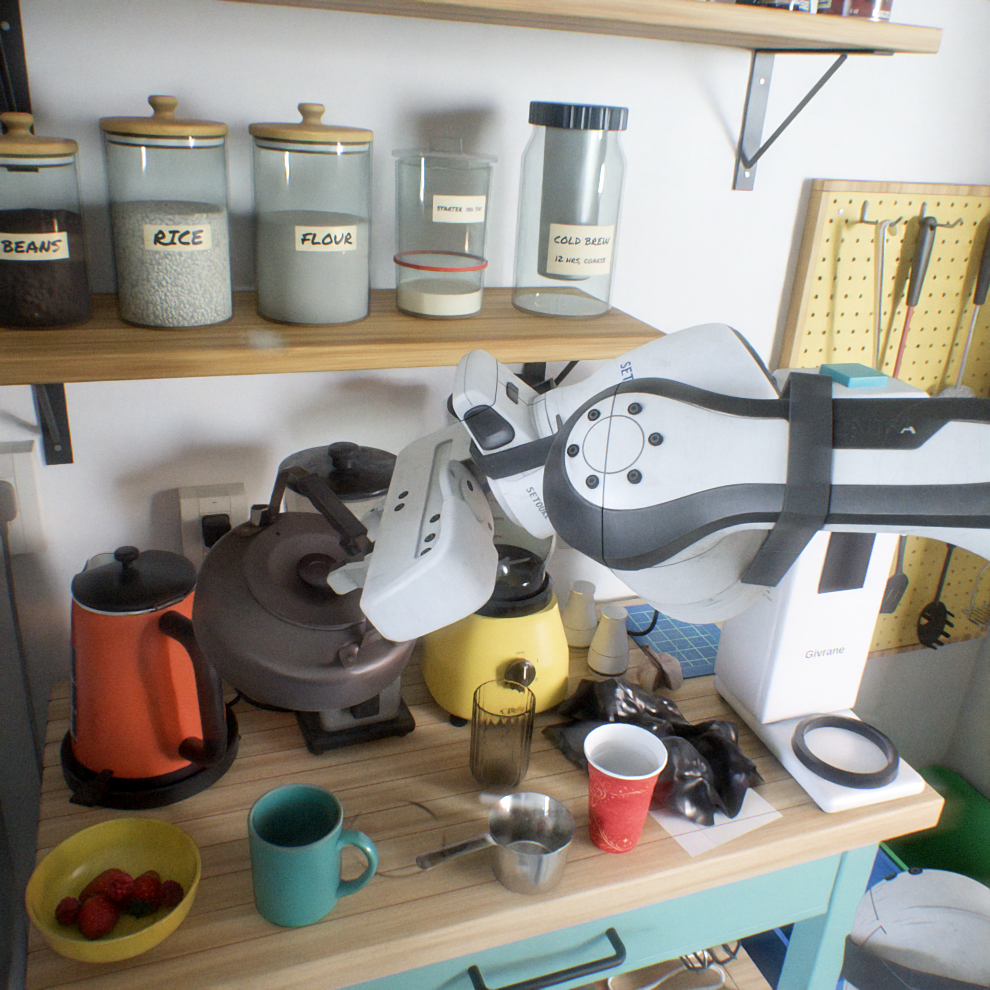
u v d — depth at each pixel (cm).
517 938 87.2
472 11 83.3
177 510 111.5
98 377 79.4
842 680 110.0
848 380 96.4
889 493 41.9
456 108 104.5
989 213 134.1
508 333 93.9
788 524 43.7
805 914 108.8
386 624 58.2
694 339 57.2
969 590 166.2
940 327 139.3
